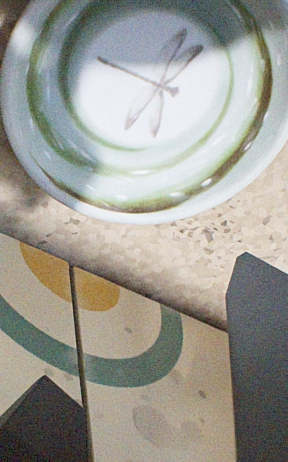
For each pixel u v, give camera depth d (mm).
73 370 212
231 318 59
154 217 216
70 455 92
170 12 178
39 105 191
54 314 226
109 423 206
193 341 272
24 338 208
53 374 205
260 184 239
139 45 185
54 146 201
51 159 201
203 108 203
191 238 256
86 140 206
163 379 241
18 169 222
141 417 218
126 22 179
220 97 200
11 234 244
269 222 254
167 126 206
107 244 253
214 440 235
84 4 171
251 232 257
